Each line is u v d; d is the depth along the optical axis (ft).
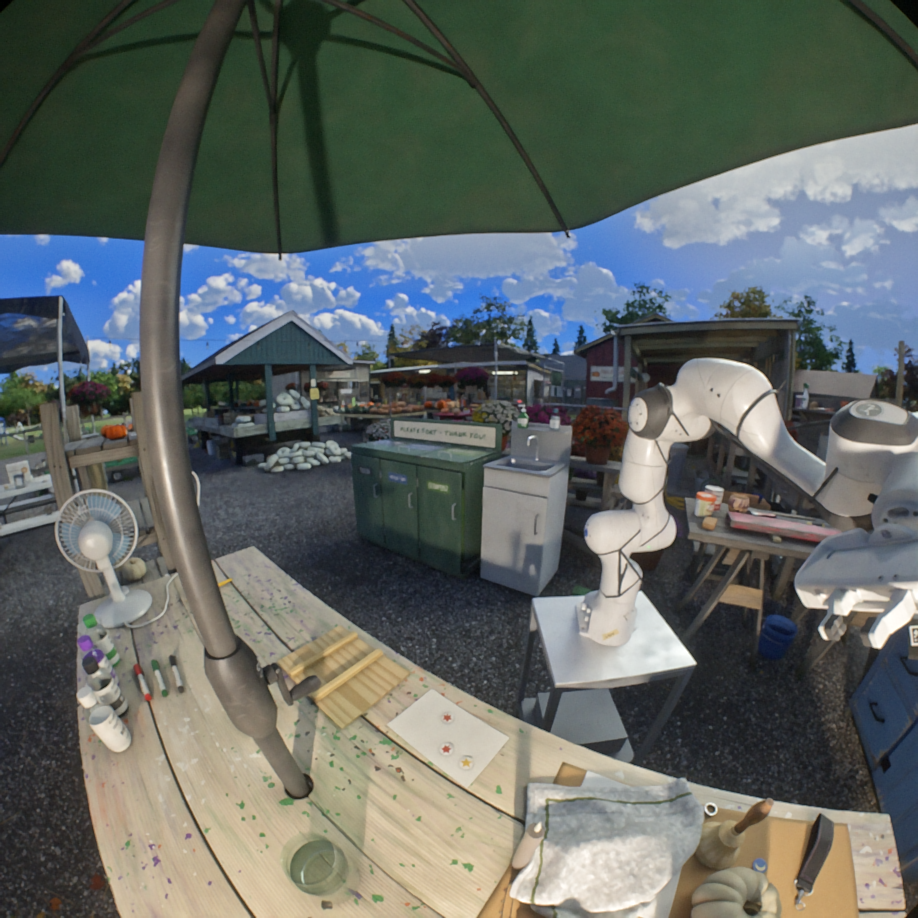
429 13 1.012
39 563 5.717
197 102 0.494
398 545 8.603
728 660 4.203
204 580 0.854
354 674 2.075
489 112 1.882
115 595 2.220
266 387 18.174
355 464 9.059
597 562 8.190
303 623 2.640
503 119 1.904
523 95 1.631
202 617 0.854
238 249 3.306
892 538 0.450
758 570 3.875
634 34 0.835
